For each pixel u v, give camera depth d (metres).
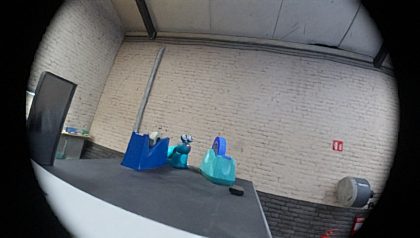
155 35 3.194
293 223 2.088
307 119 2.378
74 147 2.718
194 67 2.911
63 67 2.299
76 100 2.647
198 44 2.983
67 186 0.156
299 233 2.040
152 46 3.197
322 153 2.230
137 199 0.232
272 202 2.207
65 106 0.256
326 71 2.479
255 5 2.348
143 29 3.266
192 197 0.303
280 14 2.354
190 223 0.200
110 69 3.256
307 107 2.415
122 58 3.277
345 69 2.428
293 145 2.330
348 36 2.261
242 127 2.522
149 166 0.454
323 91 2.422
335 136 2.247
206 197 0.321
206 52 2.941
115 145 2.842
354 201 1.661
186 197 0.295
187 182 0.404
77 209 0.122
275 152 2.353
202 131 2.619
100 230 0.107
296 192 2.178
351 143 2.180
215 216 0.239
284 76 2.586
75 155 2.755
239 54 2.817
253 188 0.503
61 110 0.250
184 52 3.024
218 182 0.459
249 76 2.692
